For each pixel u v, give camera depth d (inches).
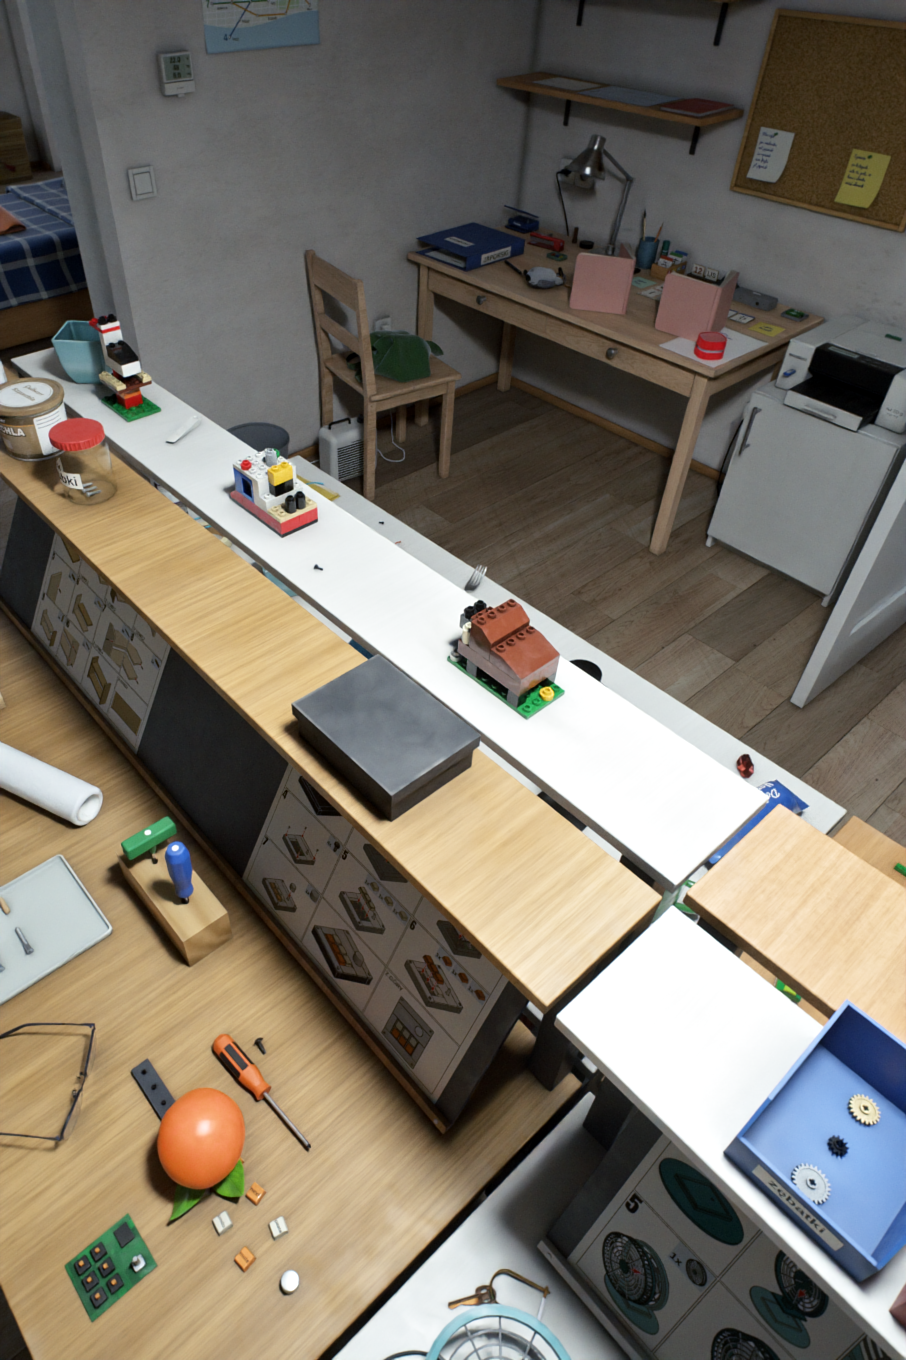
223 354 124.25
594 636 111.93
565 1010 28.17
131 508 49.75
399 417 145.42
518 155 140.71
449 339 152.88
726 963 29.41
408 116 123.38
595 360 148.59
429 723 34.81
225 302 120.03
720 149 117.44
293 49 107.54
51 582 64.60
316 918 46.75
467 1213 64.07
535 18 128.70
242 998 46.16
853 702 103.40
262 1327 35.82
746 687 105.17
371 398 122.95
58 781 53.68
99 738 59.73
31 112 270.21
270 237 119.25
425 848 32.75
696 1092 26.31
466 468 142.71
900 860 52.83
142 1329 35.75
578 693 38.91
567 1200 39.29
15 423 51.56
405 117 123.15
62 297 175.55
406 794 32.84
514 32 127.58
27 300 170.32
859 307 112.92
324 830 46.04
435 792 34.72
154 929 49.10
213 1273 37.18
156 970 47.29
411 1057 42.58
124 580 44.79
